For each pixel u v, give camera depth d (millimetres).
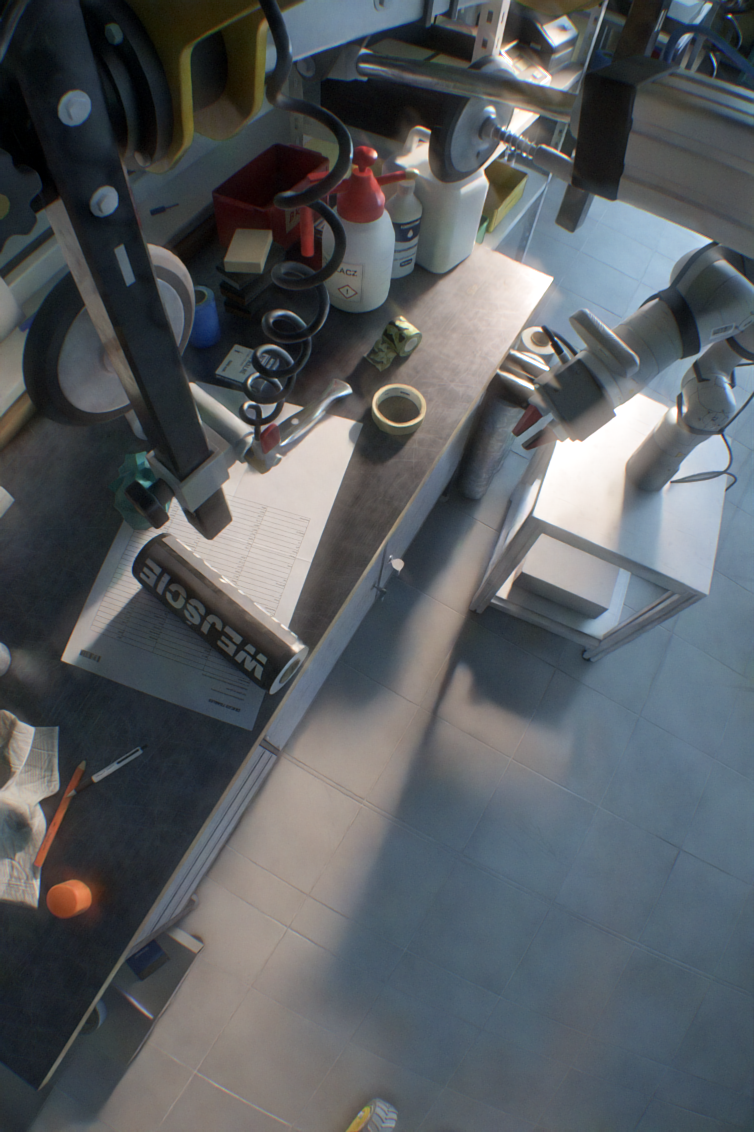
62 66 190
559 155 759
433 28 1047
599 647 1635
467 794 1613
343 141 207
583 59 1372
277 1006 1375
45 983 671
